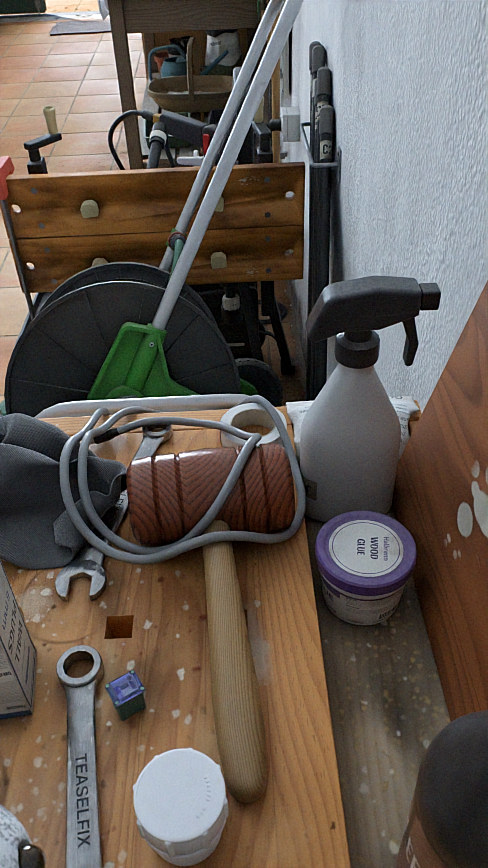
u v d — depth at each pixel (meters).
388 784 0.501
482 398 0.553
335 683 0.559
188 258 1.116
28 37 5.521
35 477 0.610
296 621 0.548
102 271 1.396
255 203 1.497
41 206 1.484
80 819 0.439
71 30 5.615
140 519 0.564
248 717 0.462
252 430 0.713
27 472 0.605
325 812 0.445
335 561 0.571
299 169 1.455
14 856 0.302
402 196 0.893
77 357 1.184
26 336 1.161
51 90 4.493
